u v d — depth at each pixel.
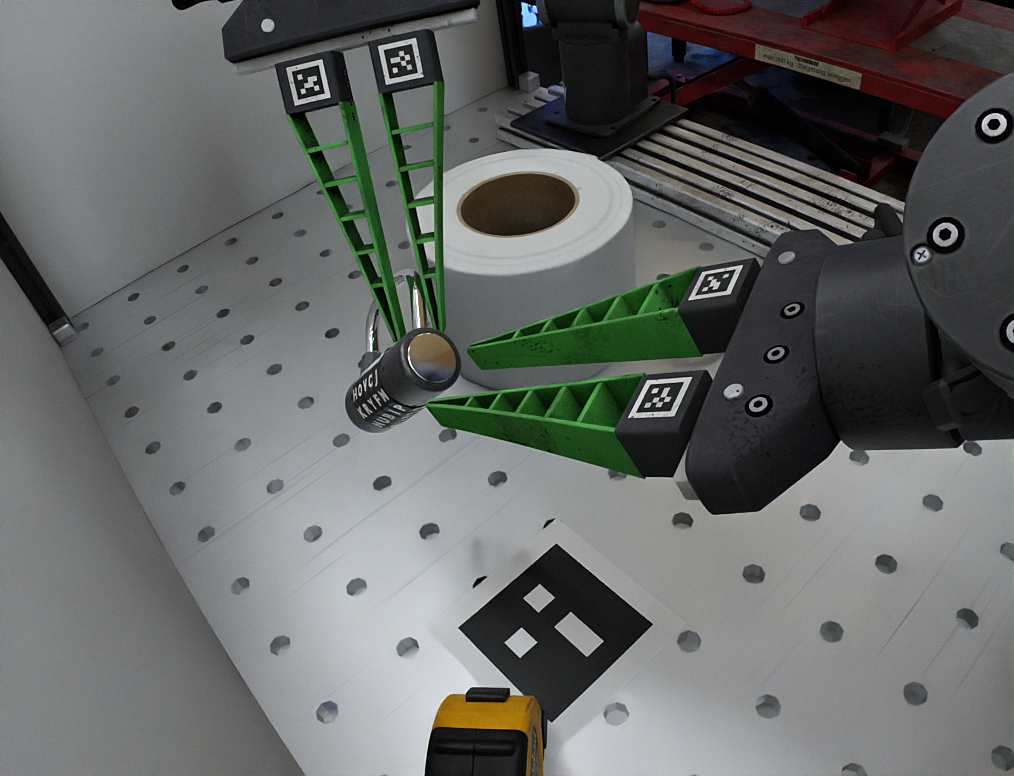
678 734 0.340
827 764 0.318
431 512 0.453
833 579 0.386
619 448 0.225
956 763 0.307
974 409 0.145
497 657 0.381
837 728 0.330
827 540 0.403
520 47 0.843
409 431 0.503
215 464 0.503
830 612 0.373
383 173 0.764
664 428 0.209
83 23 0.544
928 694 0.333
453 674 0.377
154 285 0.675
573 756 0.339
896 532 0.400
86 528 0.268
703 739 0.336
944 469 0.424
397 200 0.721
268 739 0.324
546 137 0.701
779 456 0.188
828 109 2.286
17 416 0.272
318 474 0.486
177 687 0.235
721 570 0.400
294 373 0.560
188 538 0.459
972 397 0.142
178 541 0.459
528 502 0.450
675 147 0.672
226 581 0.433
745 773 0.322
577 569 0.413
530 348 0.306
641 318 0.263
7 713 0.108
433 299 0.343
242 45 0.291
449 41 0.797
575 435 0.239
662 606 0.390
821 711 0.337
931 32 1.487
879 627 0.362
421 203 0.317
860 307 0.178
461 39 0.806
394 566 0.429
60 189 0.596
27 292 0.599
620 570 0.409
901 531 0.400
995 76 1.314
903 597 0.372
